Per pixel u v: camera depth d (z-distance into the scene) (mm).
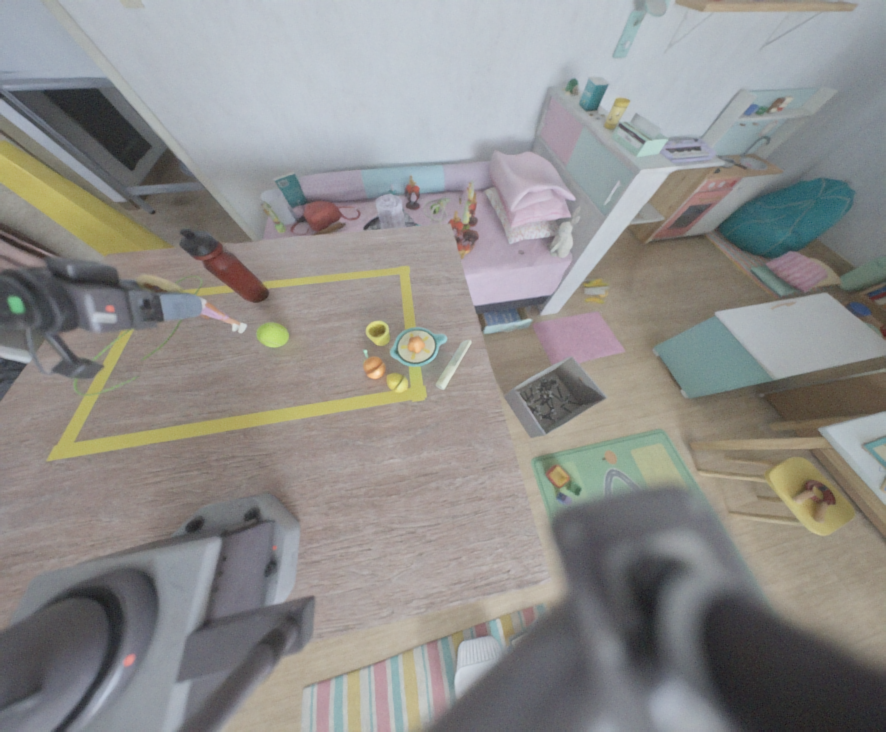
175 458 468
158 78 1000
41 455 465
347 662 941
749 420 1432
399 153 1411
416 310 653
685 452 1338
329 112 1195
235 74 1031
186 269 706
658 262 2073
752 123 1635
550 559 1104
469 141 1426
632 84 1334
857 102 1676
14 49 1355
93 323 246
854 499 1214
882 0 1224
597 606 61
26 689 172
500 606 1026
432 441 493
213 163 1285
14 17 1273
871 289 1803
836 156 2003
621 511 70
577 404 1403
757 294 1919
